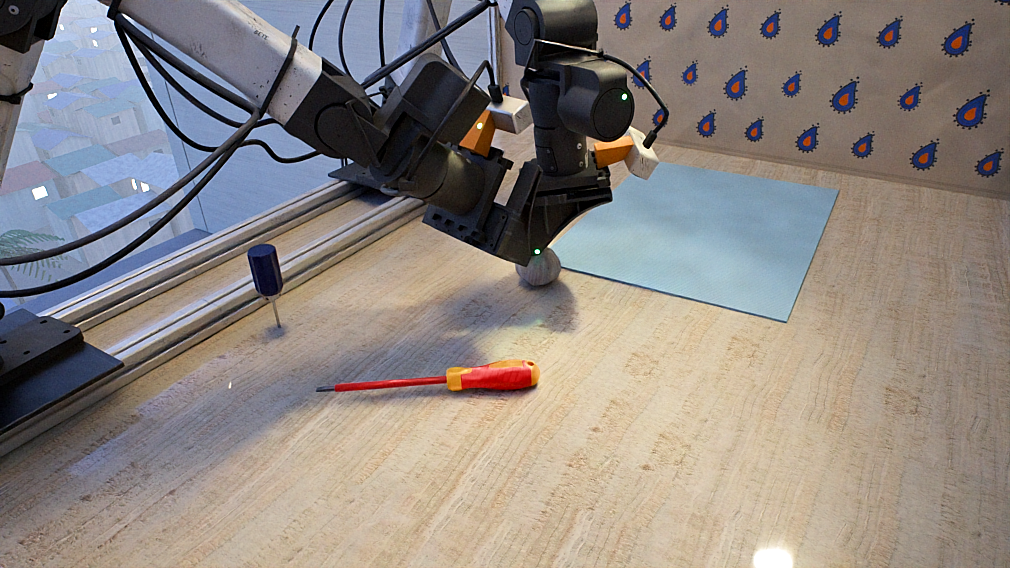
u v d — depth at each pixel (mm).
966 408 621
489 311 786
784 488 546
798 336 726
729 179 1103
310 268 862
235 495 556
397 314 786
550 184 740
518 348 721
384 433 614
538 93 703
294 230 989
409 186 602
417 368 696
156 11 506
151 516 539
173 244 2859
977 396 635
